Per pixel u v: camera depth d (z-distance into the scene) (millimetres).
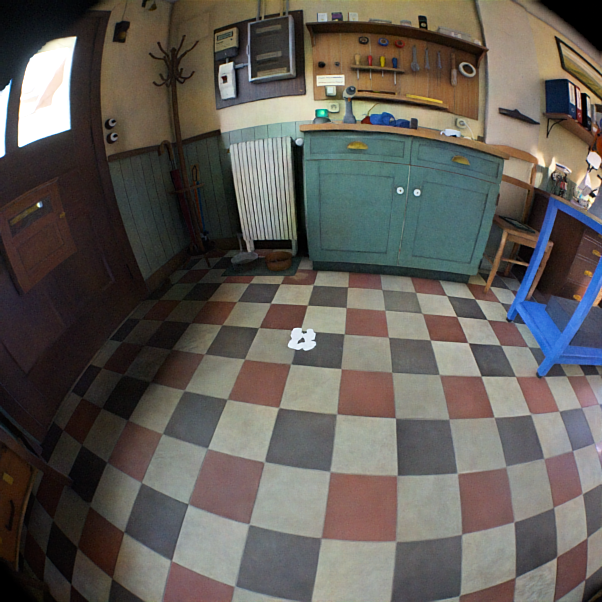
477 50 510
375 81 914
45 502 339
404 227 1196
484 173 897
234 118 1163
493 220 1141
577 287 962
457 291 1335
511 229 1000
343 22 554
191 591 319
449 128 1040
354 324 1119
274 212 1521
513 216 1274
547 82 445
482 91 775
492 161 839
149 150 1058
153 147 1081
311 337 1055
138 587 272
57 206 524
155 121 996
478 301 1257
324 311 1198
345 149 972
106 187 843
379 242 1288
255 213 1532
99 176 772
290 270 1533
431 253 1274
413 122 811
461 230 1143
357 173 1043
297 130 1217
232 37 664
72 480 466
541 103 628
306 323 1132
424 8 391
